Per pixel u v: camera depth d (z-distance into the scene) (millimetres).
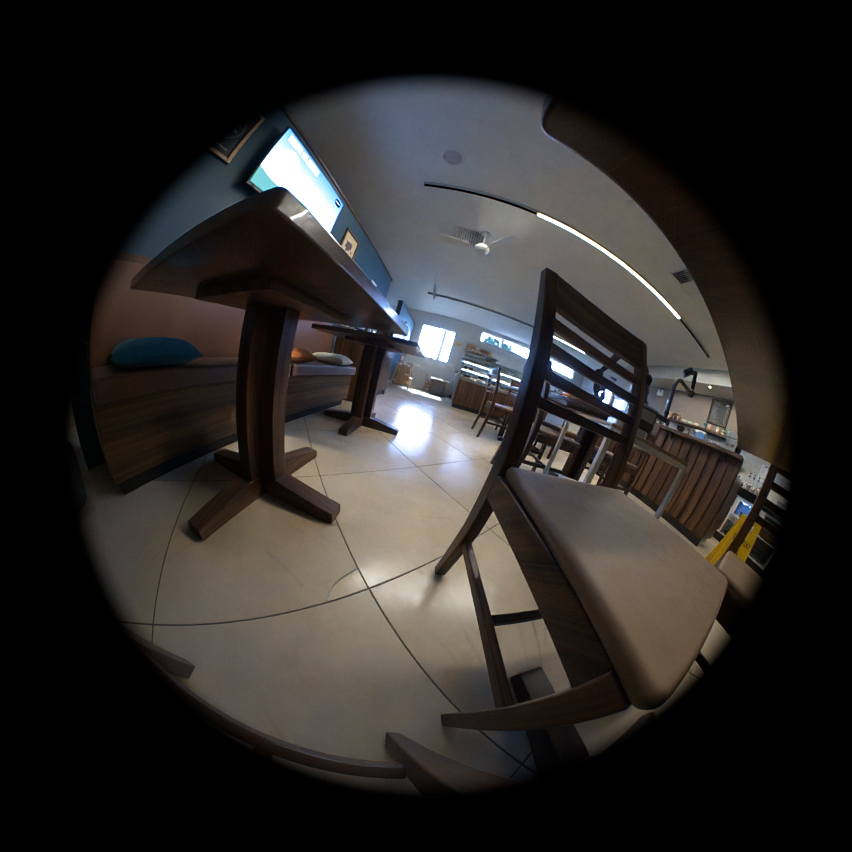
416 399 4059
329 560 488
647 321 1778
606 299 1977
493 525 871
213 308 575
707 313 736
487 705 184
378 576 493
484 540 759
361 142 544
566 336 339
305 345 1541
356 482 912
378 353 1494
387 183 1126
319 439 1203
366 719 132
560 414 373
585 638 90
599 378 366
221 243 111
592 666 66
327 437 1268
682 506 1124
